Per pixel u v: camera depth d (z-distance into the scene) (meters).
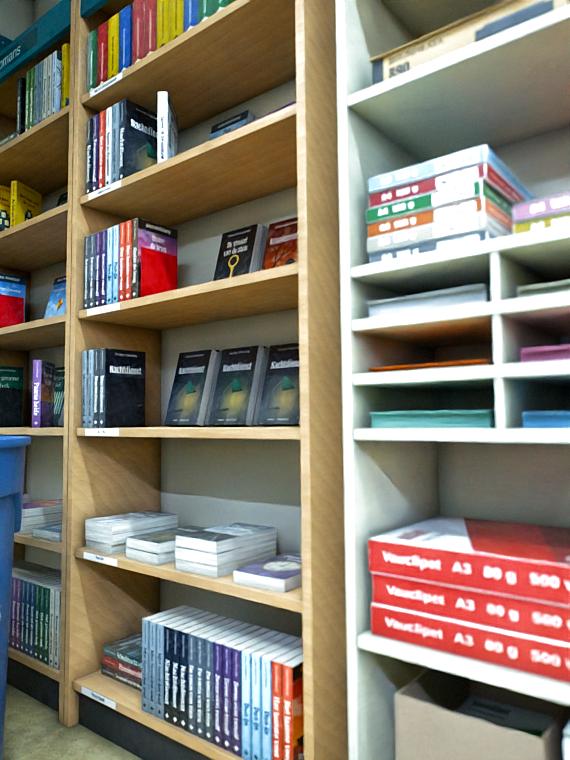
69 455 1.637
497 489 1.202
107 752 1.457
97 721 1.545
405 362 1.189
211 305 1.492
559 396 1.113
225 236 1.653
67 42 1.933
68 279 1.686
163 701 1.379
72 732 1.553
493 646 0.875
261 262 1.584
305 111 1.171
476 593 0.896
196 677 1.313
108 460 1.716
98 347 1.710
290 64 1.530
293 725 1.143
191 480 1.771
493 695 1.161
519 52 0.913
